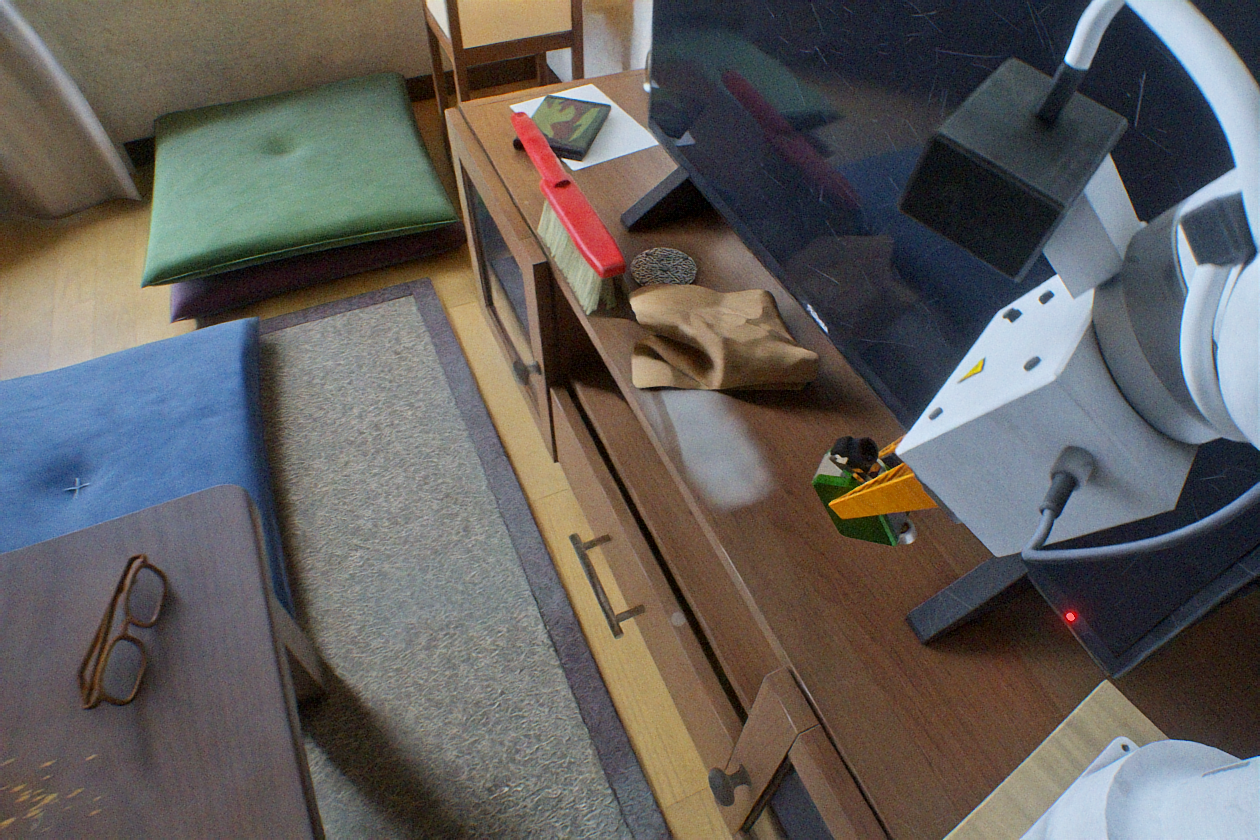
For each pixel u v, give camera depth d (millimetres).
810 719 515
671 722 918
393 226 1351
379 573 1023
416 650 957
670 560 784
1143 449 229
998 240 229
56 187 1463
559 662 953
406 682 931
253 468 1063
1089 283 241
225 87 1617
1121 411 231
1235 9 304
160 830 521
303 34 1611
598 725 905
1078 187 215
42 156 1423
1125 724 500
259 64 1615
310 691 889
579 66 1399
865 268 589
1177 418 225
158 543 670
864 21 501
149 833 520
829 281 639
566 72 1744
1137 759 414
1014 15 392
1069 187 214
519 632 976
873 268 580
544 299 853
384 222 1345
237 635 619
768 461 648
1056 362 232
